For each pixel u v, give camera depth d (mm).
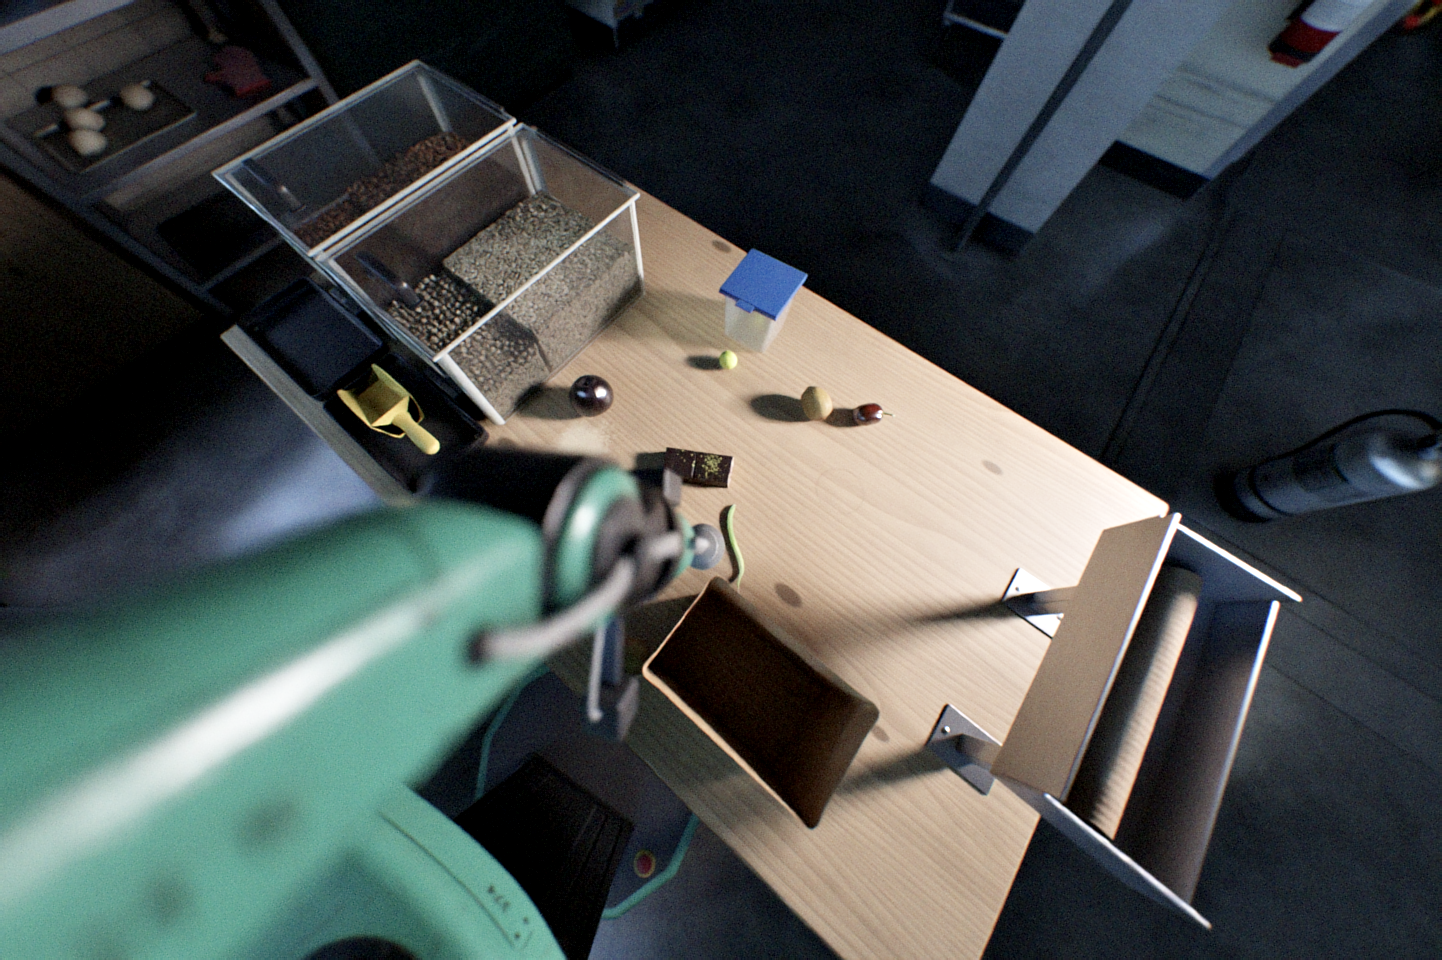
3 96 1444
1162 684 389
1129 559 415
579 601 136
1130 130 2049
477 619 103
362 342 749
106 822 50
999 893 484
